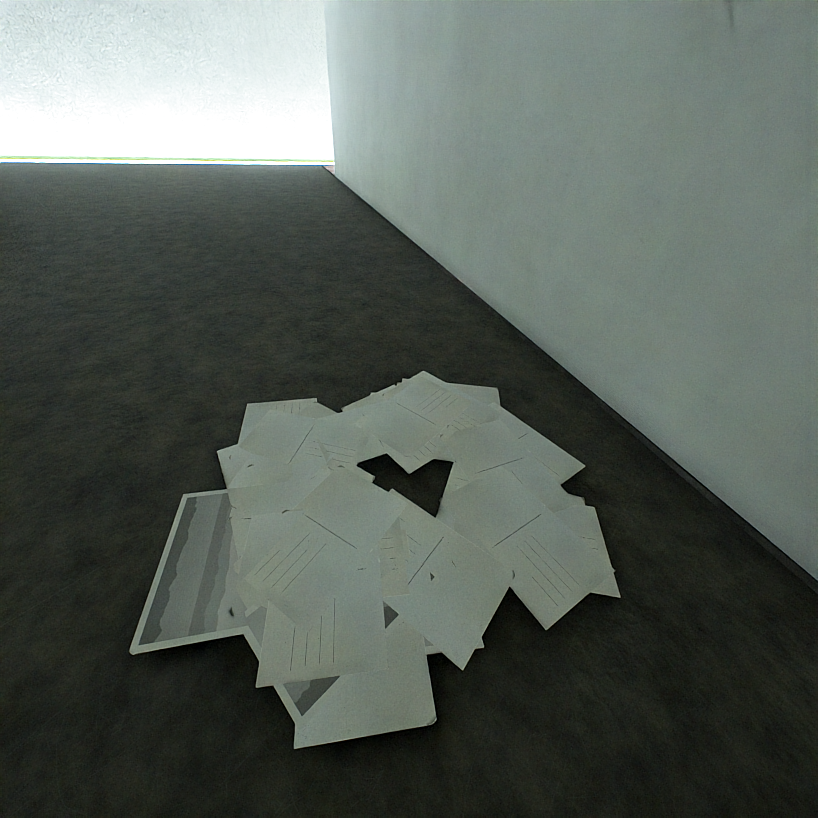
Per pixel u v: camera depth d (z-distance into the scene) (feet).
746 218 1.075
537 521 1.172
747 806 0.722
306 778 0.730
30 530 1.125
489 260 2.428
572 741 0.788
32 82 7.568
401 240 3.876
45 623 0.928
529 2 1.738
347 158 5.994
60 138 8.165
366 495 1.226
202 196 5.347
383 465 1.387
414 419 1.542
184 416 1.563
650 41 1.250
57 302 2.390
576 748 0.779
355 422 1.513
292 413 1.545
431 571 1.031
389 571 1.026
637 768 0.759
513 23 1.862
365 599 0.964
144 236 3.641
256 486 1.240
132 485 1.271
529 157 1.908
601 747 0.782
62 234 3.591
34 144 8.098
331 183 6.762
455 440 1.452
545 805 0.713
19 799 0.694
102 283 2.666
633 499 1.304
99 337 2.057
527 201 1.977
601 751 0.777
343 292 2.701
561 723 0.811
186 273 2.886
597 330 1.665
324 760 0.751
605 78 1.430
